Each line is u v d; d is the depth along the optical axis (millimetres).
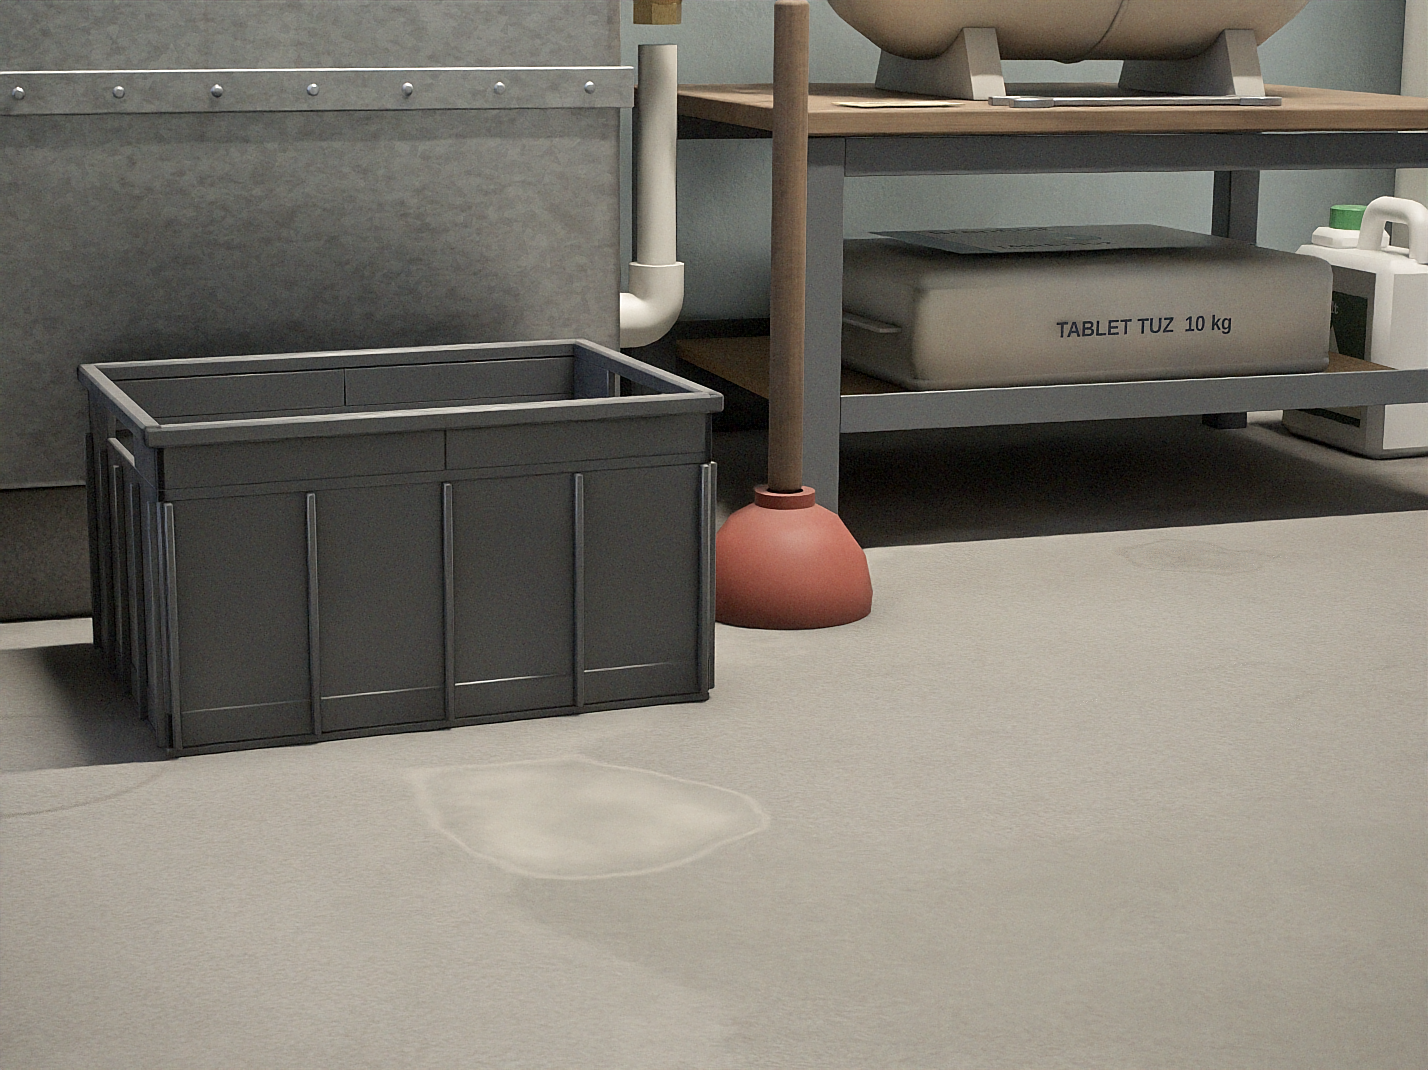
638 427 1548
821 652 1721
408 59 1768
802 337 1792
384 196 1783
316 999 1131
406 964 1172
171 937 1202
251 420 1453
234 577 1469
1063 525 2127
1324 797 1423
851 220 2545
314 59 1747
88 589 1794
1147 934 1217
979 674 1670
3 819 1366
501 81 1789
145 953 1181
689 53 2453
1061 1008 1128
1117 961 1183
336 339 1794
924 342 2079
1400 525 2139
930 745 1515
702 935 1212
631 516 1560
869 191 2545
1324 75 2685
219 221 1749
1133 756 1496
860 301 2174
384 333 1804
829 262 1952
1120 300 2131
